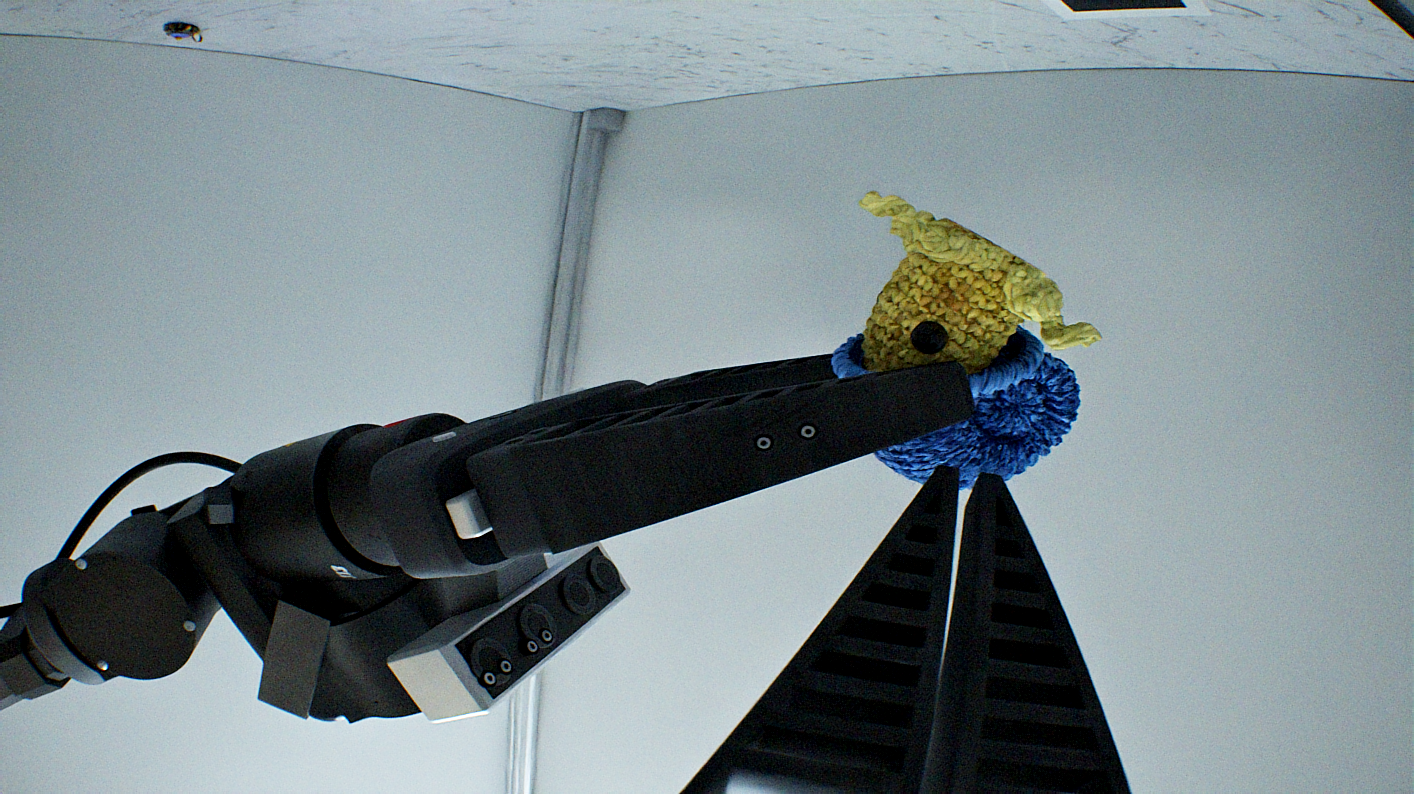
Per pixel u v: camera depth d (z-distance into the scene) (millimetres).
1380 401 247
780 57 413
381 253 544
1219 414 303
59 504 424
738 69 448
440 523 170
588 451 165
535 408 219
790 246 483
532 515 168
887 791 98
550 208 623
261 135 467
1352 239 253
